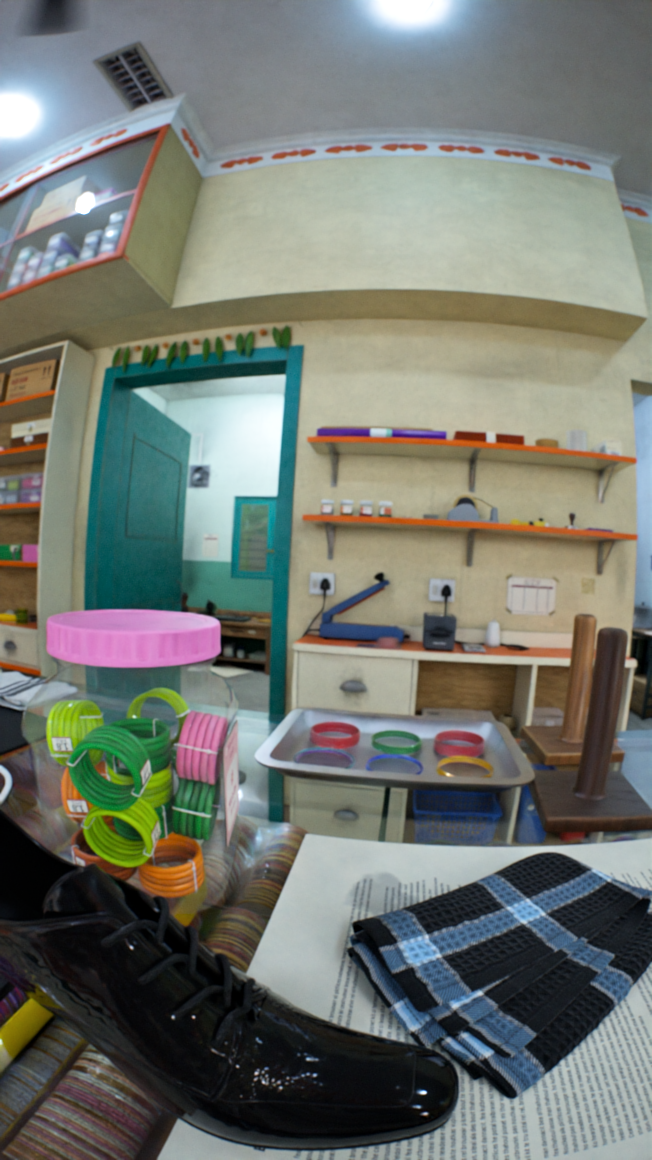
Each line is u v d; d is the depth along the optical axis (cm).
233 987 12.7
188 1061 9.5
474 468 174.9
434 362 183.6
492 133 143.6
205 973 12.6
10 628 188.5
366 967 19.2
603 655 37.5
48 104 100.9
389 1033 15.5
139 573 258.1
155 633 23.6
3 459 200.7
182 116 131.9
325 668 169.1
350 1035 12.8
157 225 146.0
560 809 35.8
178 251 167.2
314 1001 17.7
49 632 23.8
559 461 170.8
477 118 135.8
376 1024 16.2
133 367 201.6
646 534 449.5
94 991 10.0
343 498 191.1
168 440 282.1
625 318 151.6
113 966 10.5
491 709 184.7
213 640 27.7
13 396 189.4
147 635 23.4
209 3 67.9
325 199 162.0
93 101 109.7
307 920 24.4
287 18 82.0
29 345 187.8
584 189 145.2
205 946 13.8
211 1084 9.1
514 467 181.0
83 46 73.0
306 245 164.1
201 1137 8.5
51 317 165.0
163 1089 9.0
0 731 45.0
